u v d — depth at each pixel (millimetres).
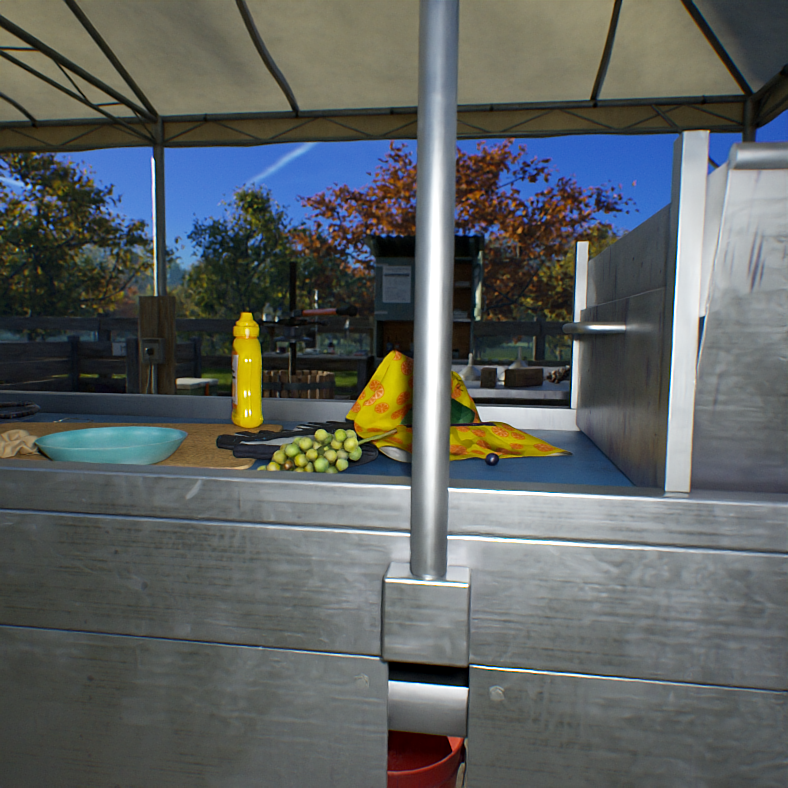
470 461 725
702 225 441
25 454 706
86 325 6947
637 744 463
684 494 452
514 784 479
